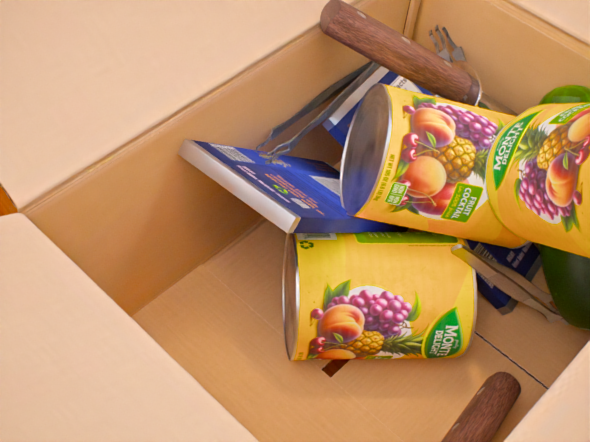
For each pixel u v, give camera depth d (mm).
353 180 467
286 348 498
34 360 300
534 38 494
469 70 499
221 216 519
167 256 498
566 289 489
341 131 507
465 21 525
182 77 420
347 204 470
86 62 396
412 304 452
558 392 327
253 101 465
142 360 322
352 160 476
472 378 501
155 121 410
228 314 514
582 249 373
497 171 423
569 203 358
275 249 552
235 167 432
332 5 457
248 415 473
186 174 458
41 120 382
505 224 439
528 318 527
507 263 531
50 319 321
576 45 478
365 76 531
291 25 458
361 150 463
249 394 481
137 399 304
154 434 293
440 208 441
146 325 505
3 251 343
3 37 380
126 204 432
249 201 416
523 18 493
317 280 449
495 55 522
